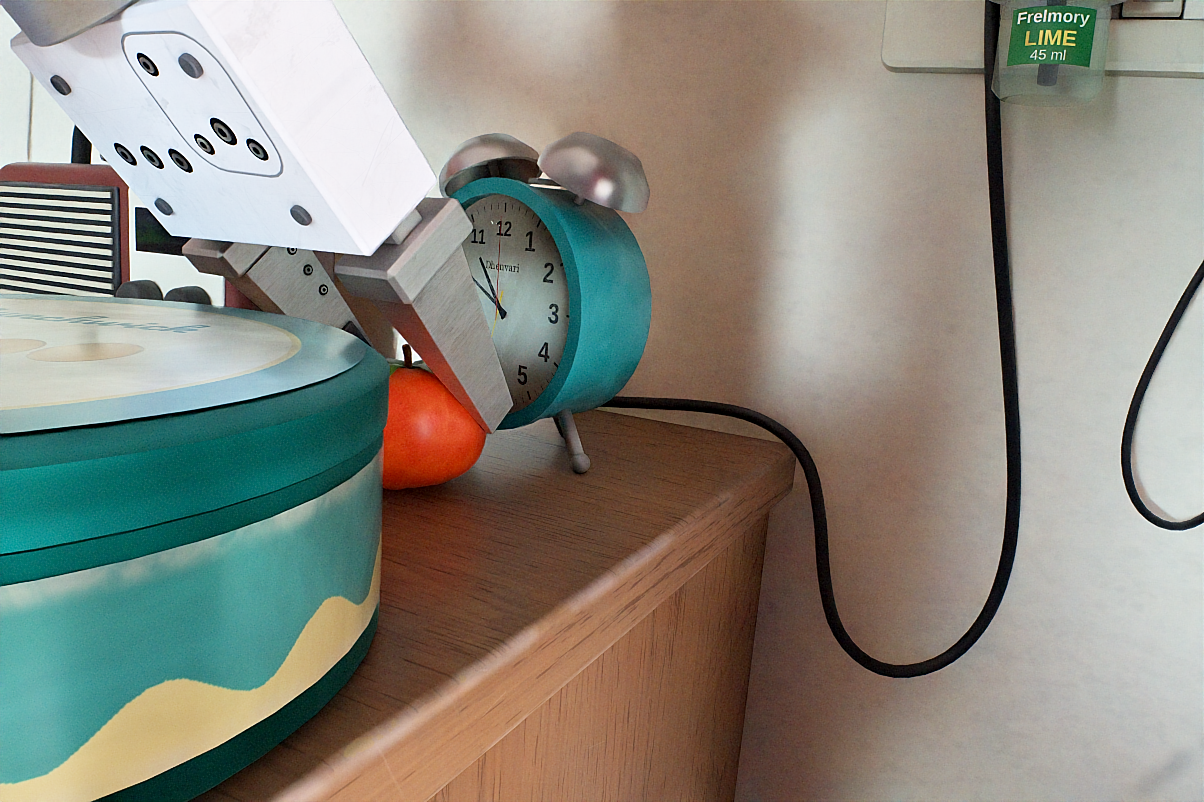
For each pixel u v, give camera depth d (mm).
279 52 197
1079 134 364
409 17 510
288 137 203
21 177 505
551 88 474
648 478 349
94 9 194
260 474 140
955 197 390
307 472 151
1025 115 372
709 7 428
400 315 255
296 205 225
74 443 116
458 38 496
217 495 132
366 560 182
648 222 459
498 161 391
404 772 172
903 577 424
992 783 418
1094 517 382
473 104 498
